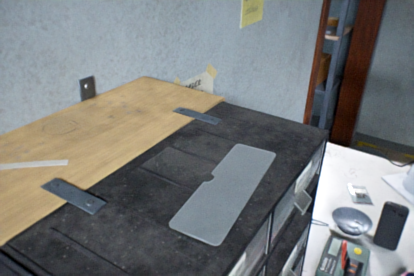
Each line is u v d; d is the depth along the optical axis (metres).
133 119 0.455
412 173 1.148
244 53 0.881
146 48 0.581
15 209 0.309
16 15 0.397
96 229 0.290
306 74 1.366
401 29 2.510
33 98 0.440
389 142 2.839
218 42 0.764
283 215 0.387
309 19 1.218
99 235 0.285
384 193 1.165
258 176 0.355
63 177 0.348
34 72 0.432
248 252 0.338
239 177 0.353
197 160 0.378
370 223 1.009
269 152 0.391
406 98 2.663
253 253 0.337
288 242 0.450
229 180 0.349
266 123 0.453
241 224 0.298
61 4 0.437
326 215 1.068
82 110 0.474
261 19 0.909
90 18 0.477
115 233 0.287
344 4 2.263
